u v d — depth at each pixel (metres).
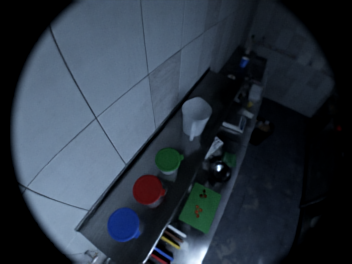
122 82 0.449
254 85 2.418
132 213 0.546
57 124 0.316
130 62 0.438
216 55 1.296
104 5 0.278
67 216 0.471
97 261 0.933
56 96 0.286
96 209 0.612
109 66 0.377
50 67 0.248
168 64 0.642
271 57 2.910
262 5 2.308
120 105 0.489
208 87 1.127
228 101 1.047
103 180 0.594
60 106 0.304
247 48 2.052
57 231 0.442
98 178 0.556
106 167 0.575
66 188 0.421
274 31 2.532
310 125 3.282
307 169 2.610
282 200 2.275
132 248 0.537
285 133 3.098
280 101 3.486
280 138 3.013
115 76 0.412
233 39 1.656
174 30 0.557
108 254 0.516
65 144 0.358
